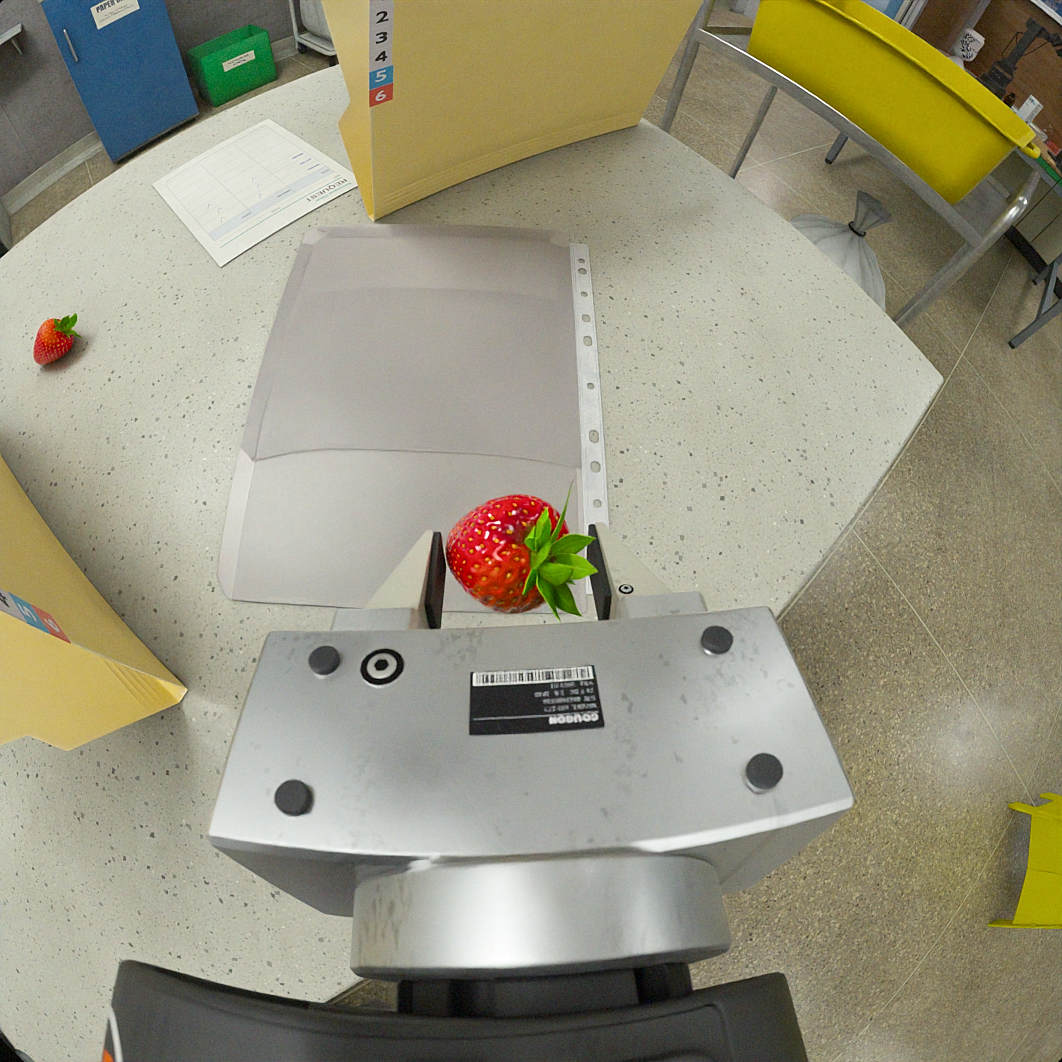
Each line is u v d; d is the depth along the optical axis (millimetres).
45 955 157
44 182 1285
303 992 195
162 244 341
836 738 1008
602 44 307
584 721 80
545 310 350
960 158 469
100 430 283
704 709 81
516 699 83
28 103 941
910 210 1825
